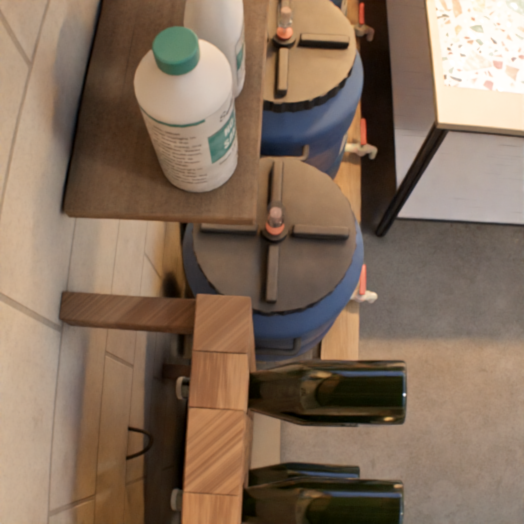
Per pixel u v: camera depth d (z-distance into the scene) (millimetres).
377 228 2157
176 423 1814
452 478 1978
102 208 708
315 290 1211
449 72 1367
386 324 2110
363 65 2364
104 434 964
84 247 824
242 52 677
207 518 642
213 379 680
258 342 1382
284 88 1295
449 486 1971
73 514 788
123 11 779
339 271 1221
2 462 556
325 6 1379
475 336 2100
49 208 677
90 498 877
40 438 667
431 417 2031
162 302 732
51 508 698
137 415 1230
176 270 1689
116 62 758
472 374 2067
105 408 969
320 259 1227
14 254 584
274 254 1204
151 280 1330
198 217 708
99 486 931
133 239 1130
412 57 2116
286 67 1309
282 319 1273
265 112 1378
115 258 1002
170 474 1716
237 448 661
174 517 1817
